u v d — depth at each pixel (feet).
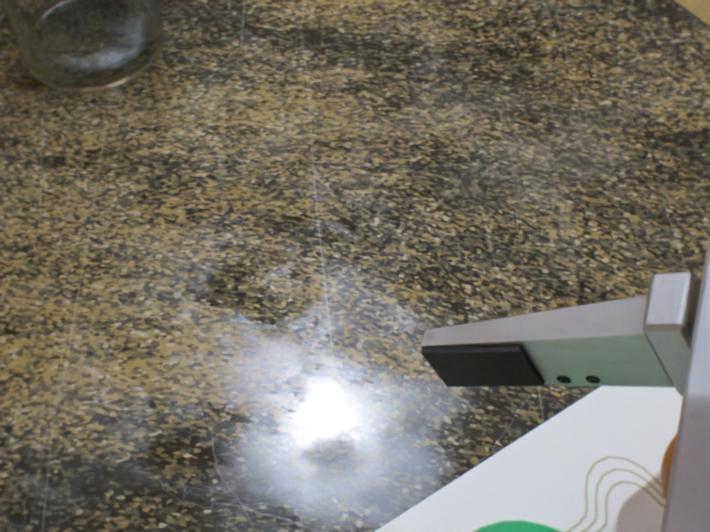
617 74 2.072
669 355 1.163
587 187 1.925
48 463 1.684
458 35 2.153
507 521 1.581
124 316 1.827
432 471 1.642
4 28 2.235
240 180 1.977
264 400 1.724
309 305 1.819
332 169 1.980
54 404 1.741
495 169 1.959
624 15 2.159
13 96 2.126
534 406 1.693
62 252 1.908
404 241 1.882
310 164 1.989
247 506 1.627
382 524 1.600
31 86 2.139
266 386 1.738
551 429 1.658
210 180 1.981
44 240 1.925
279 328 1.797
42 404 1.742
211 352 1.779
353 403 1.713
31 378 1.770
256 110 2.071
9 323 1.832
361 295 1.825
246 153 2.012
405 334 1.778
